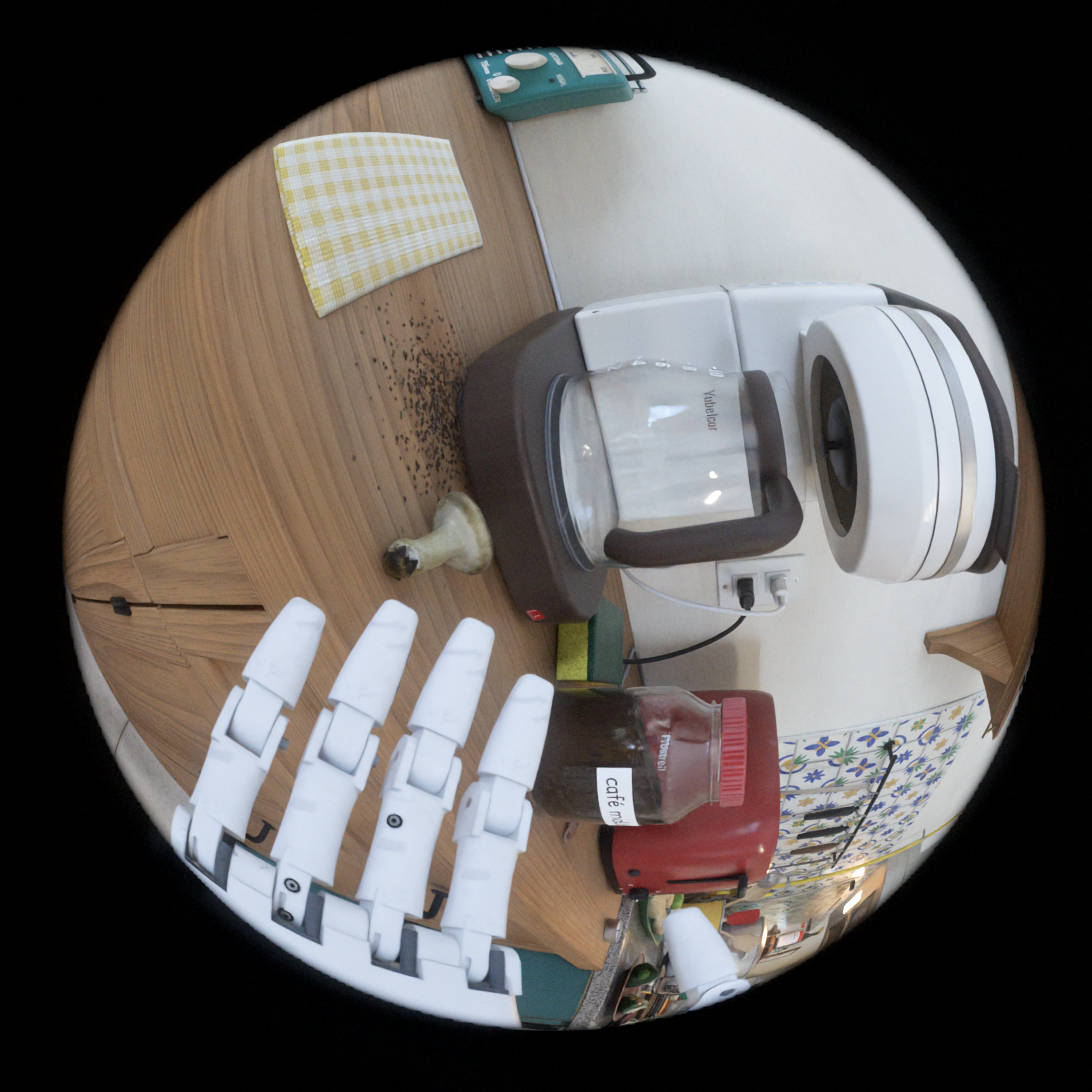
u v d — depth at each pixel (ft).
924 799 2.615
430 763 0.344
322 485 0.560
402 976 0.182
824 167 1.111
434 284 0.838
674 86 1.070
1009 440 0.535
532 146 1.361
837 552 1.005
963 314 1.190
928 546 0.712
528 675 0.428
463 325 0.946
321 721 0.312
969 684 2.022
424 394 0.795
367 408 0.651
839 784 2.614
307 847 0.242
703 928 0.258
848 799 2.690
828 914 4.338
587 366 1.289
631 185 1.386
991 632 1.688
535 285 1.418
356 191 0.577
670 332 1.187
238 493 0.472
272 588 0.533
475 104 1.026
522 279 1.309
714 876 1.416
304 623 0.334
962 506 0.638
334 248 0.548
